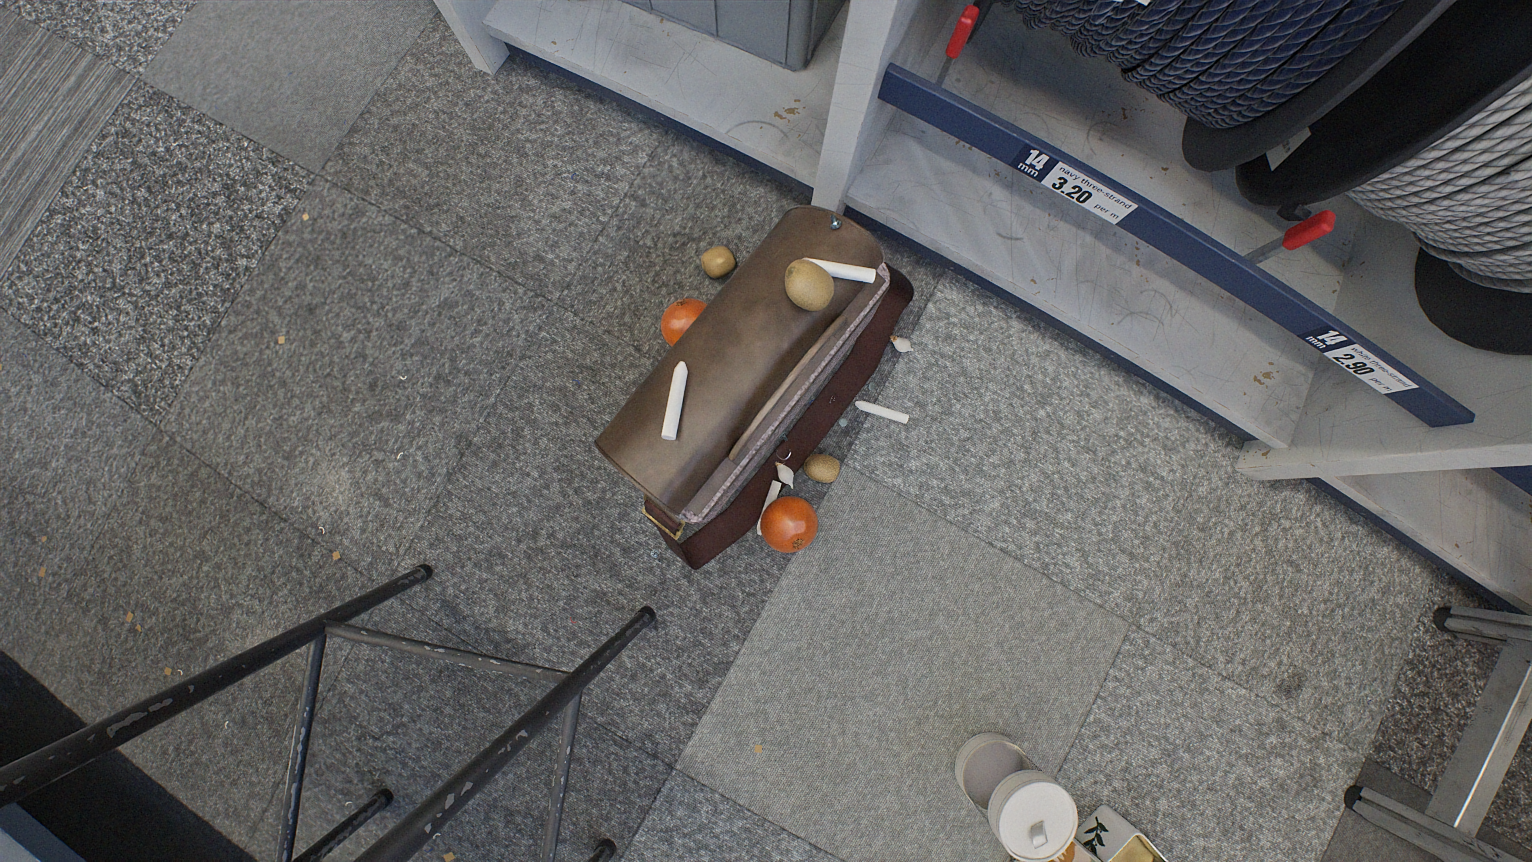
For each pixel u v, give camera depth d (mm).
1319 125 466
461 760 733
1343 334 479
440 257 822
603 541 769
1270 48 376
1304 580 750
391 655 751
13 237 841
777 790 726
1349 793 702
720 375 526
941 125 542
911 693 740
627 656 749
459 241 825
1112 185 496
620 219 826
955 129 537
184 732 738
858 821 719
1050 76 759
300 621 758
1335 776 712
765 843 717
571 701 522
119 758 732
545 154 841
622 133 844
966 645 746
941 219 732
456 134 848
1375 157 380
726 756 732
